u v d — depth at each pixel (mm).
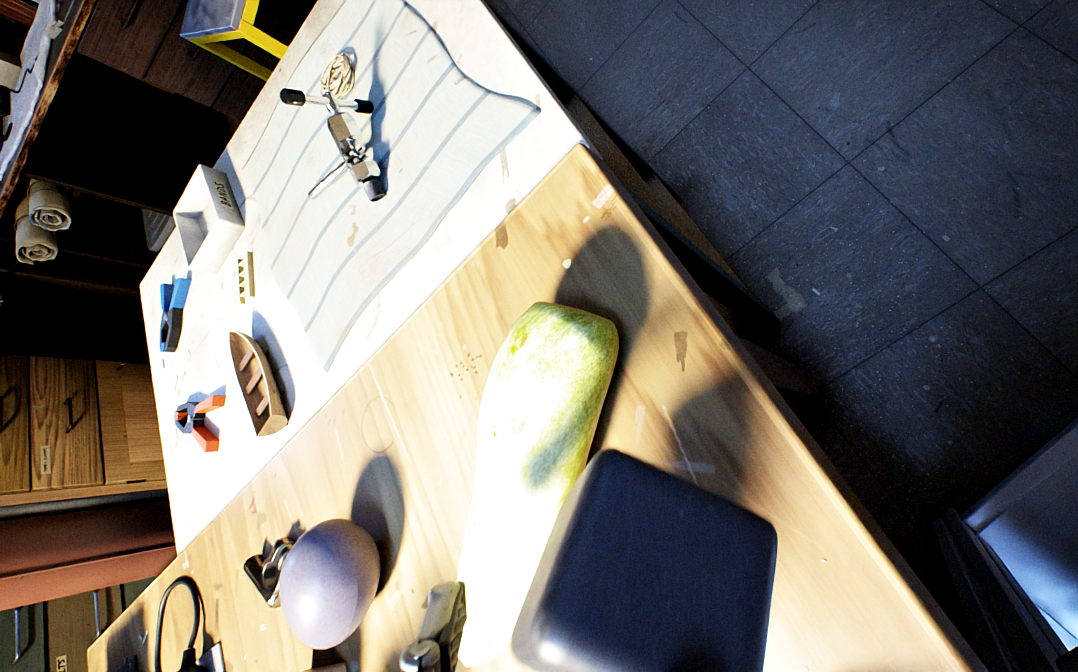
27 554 528
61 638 1389
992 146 831
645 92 1203
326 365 440
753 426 227
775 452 221
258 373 477
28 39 1569
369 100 458
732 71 1091
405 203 410
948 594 789
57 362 1555
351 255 442
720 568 55
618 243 277
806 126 994
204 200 612
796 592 210
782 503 217
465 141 381
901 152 900
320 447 400
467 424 319
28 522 550
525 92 356
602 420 268
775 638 212
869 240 910
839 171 951
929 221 865
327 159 483
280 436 468
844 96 963
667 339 254
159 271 676
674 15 1186
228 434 521
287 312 489
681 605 52
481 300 326
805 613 207
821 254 950
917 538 819
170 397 608
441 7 419
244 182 574
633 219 274
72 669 1369
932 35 897
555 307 238
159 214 2000
